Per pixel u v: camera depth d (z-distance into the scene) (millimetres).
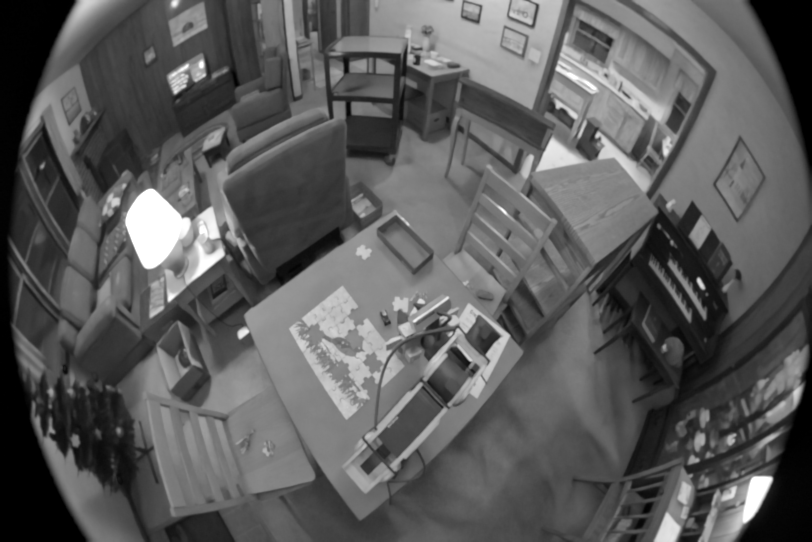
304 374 885
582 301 1985
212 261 1224
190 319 1506
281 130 1076
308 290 1062
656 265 1347
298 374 881
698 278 1163
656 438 1104
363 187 2303
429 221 2271
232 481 711
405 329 561
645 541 355
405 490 1234
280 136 1075
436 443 805
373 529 1085
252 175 1000
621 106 3305
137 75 1765
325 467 723
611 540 618
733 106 522
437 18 2391
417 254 1198
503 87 2323
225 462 748
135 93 1912
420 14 2514
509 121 1780
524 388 1597
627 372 1646
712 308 1063
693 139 1005
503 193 1186
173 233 955
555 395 1570
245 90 2531
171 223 943
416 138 2923
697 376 1253
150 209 793
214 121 3141
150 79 2037
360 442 403
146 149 2653
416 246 1220
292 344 937
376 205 2258
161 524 641
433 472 1302
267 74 2163
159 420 508
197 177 2222
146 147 2635
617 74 3376
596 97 3651
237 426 932
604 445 1345
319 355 927
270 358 895
